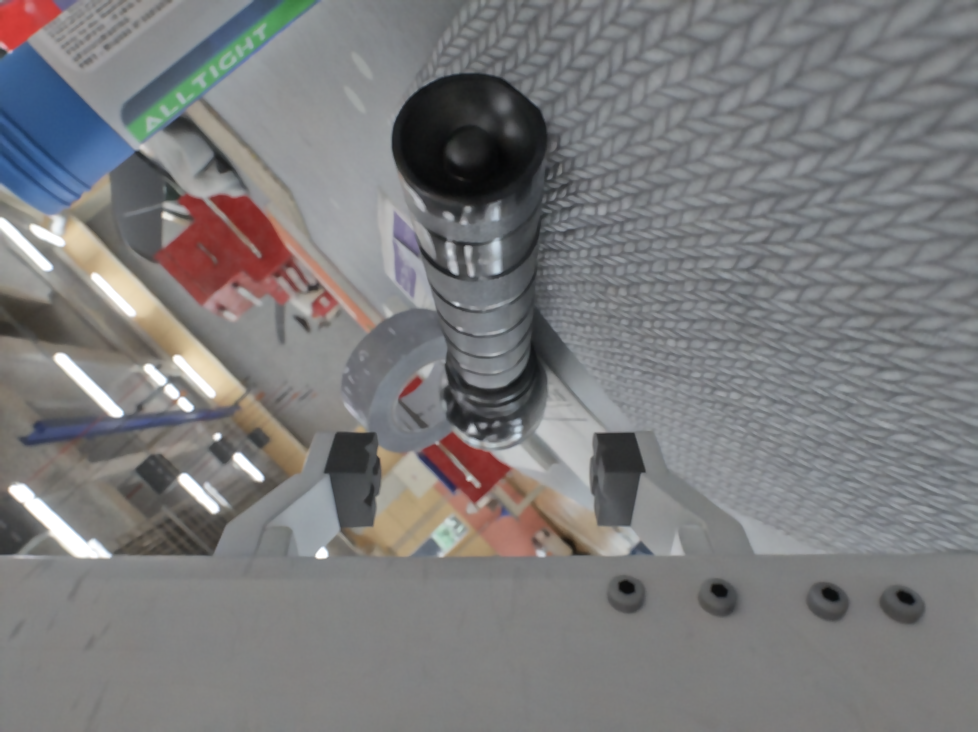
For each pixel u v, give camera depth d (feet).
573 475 1.858
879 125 0.255
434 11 0.490
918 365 0.343
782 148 0.303
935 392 0.348
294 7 0.454
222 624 0.335
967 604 0.350
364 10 0.587
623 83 0.357
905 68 0.230
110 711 0.298
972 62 0.212
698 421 0.671
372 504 0.503
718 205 0.374
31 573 0.361
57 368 32.108
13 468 23.387
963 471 0.382
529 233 0.508
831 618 0.339
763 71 0.279
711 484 0.804
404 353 1.284
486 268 0.525
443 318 0.683
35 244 46.510
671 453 0.840
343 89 0.812
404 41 0.571
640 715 0.299
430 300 1.497
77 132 0.407
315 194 1.658
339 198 1.427
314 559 0.375
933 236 0.274
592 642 0.330
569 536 49.232
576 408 1.152
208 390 48.814
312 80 0.891
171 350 49.551
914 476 0.427
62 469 23.293
